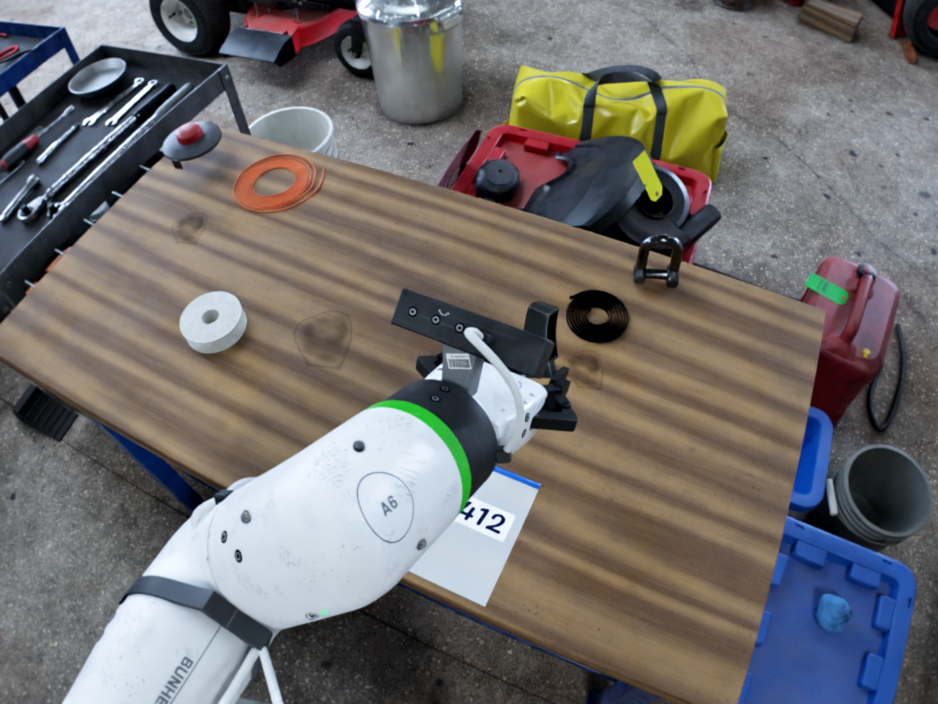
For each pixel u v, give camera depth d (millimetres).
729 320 905
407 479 390
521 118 2163
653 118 2095
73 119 1330
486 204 1048
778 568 1257
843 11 2920
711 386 844
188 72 1389
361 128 2547
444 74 2385
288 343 900
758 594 688
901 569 1235
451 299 937
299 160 1126
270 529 352
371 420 424
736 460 783
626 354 876
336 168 1112
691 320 906
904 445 1697
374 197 1065
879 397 1789
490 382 563
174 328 922
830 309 1608
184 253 1008
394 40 2214
